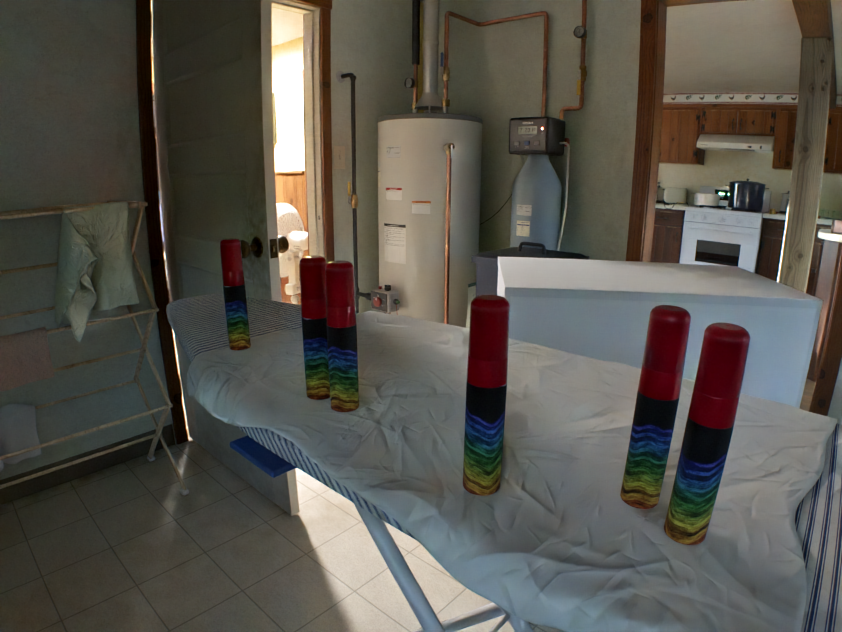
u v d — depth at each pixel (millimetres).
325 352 508
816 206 2496
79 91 1613
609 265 1444
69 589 1298
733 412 283
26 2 1402
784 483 367
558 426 473
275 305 908
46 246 1641
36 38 1458
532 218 2342
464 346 696
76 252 1330
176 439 2152
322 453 417
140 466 1972
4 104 1436
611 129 2263
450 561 317
